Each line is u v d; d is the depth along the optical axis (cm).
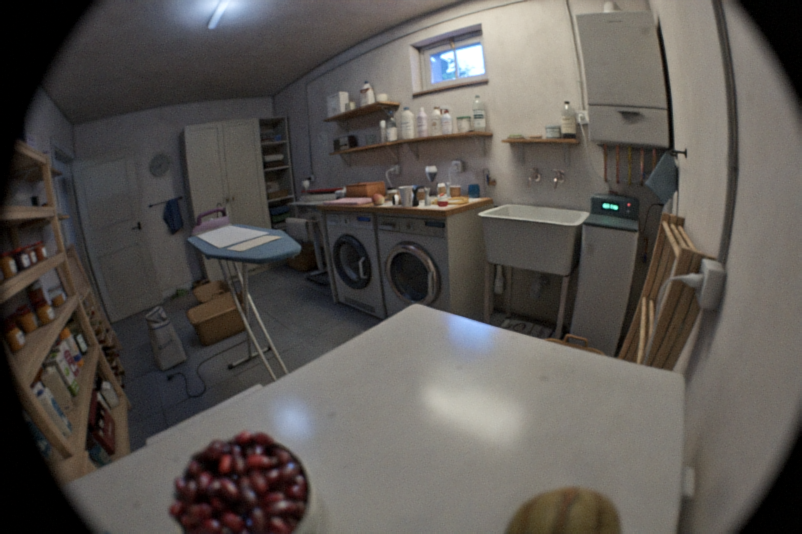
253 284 335.1
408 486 26.2
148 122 244.2
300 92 326.1
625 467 22.8
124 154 219.5
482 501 23.5
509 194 204.6
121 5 68.8
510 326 201.0
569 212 174.9
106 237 221.2
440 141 226.8
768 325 18.5
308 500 20.1
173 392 146.8
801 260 13.2
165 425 118.3
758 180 23.1
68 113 138.0
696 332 49.3
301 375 45.3
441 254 182.5
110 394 106.1
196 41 149.2
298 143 357.5
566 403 34.8
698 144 57.3
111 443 80.0
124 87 160.6
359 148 258.5
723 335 32.6
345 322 238.4
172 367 172.7
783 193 16.6
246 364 183.9
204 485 16.6
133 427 109.4
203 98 286.8
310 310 262.1
